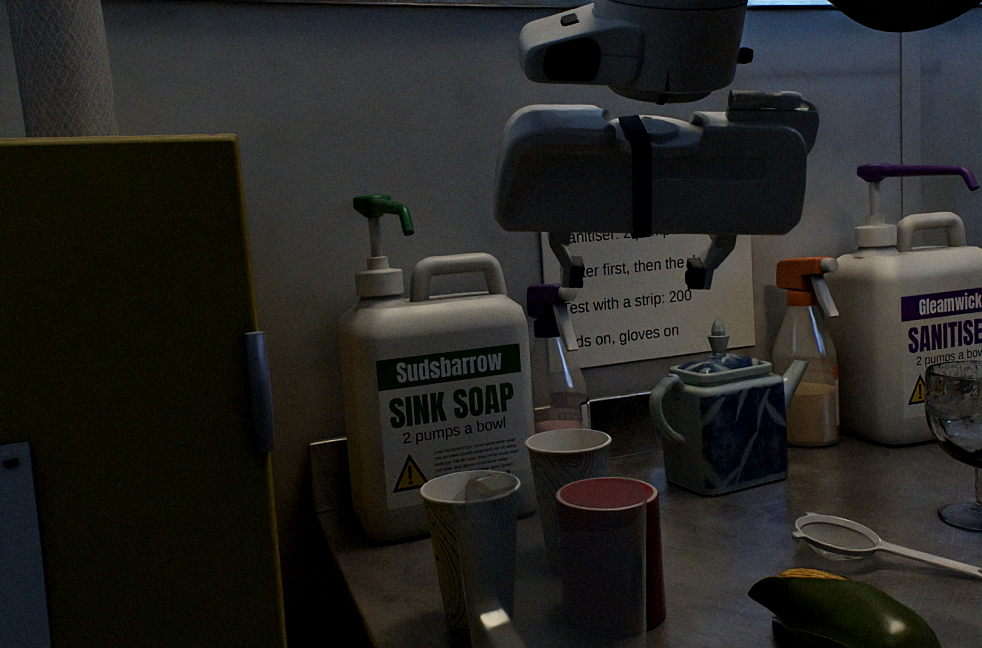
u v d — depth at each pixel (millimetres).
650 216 571
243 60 952
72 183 475
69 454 485
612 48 504
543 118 551
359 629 751
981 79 1302
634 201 562
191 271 498
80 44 730
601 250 1111
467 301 912
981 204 1321
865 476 1006
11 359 472
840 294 1150
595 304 1114
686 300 1159
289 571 1011
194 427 505
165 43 925
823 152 1220
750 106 555
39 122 727
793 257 1217
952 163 1297
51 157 471
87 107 734
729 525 881
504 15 1048
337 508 1009
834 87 1217
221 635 520
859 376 1134
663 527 886
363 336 867
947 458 1054
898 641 546
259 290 975
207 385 506
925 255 1111
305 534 1014
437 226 1039
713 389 957
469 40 1036
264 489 521
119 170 482
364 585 796
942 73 1278
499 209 567
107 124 750
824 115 1215
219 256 503
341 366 948
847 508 910
